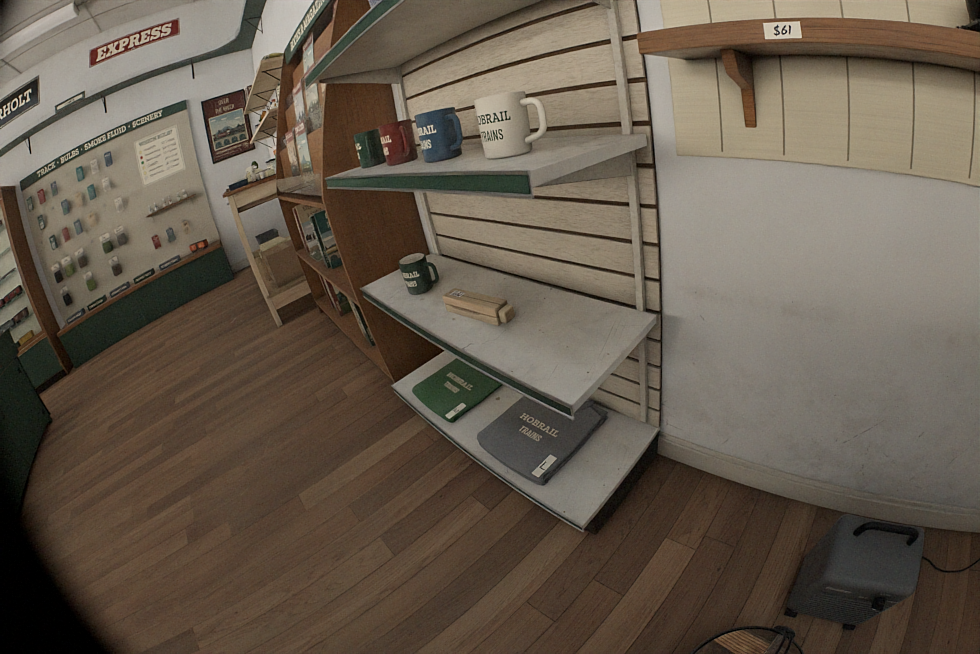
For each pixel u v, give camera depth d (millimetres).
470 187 481
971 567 254
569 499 728
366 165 870
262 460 919
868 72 356
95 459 570
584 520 671
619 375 913
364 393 1299
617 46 566
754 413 699
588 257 813
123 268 1936
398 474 933
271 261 1858
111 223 1780
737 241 599
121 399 1048
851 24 249
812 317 552
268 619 387
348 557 641
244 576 481
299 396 1274
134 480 606
